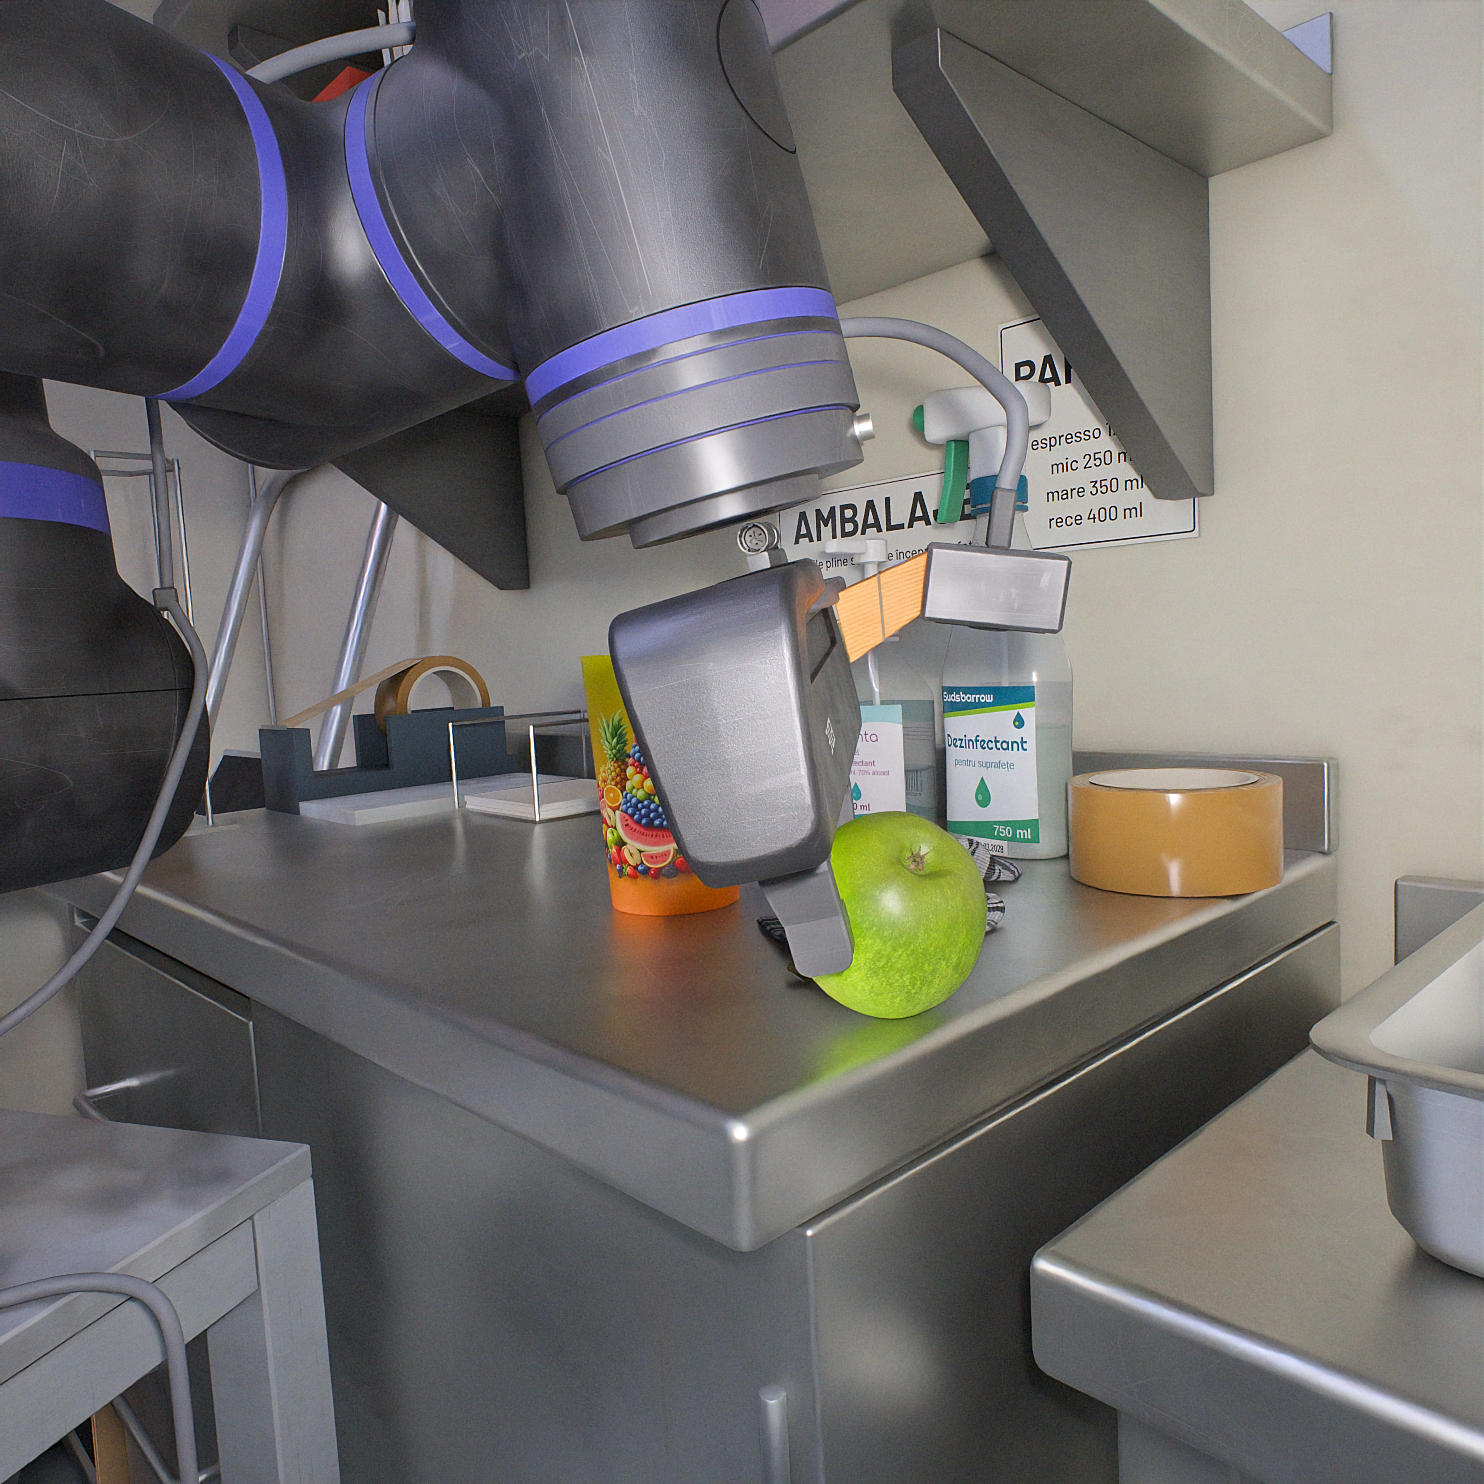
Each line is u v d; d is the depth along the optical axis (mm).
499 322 340
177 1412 416
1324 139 576
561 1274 417
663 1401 377
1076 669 708
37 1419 401
